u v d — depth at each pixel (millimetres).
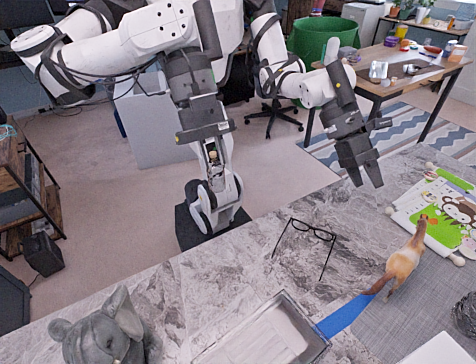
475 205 839
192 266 746
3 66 2257
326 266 730
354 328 613
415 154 1069
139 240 1770
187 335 618
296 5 4392
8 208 1509
